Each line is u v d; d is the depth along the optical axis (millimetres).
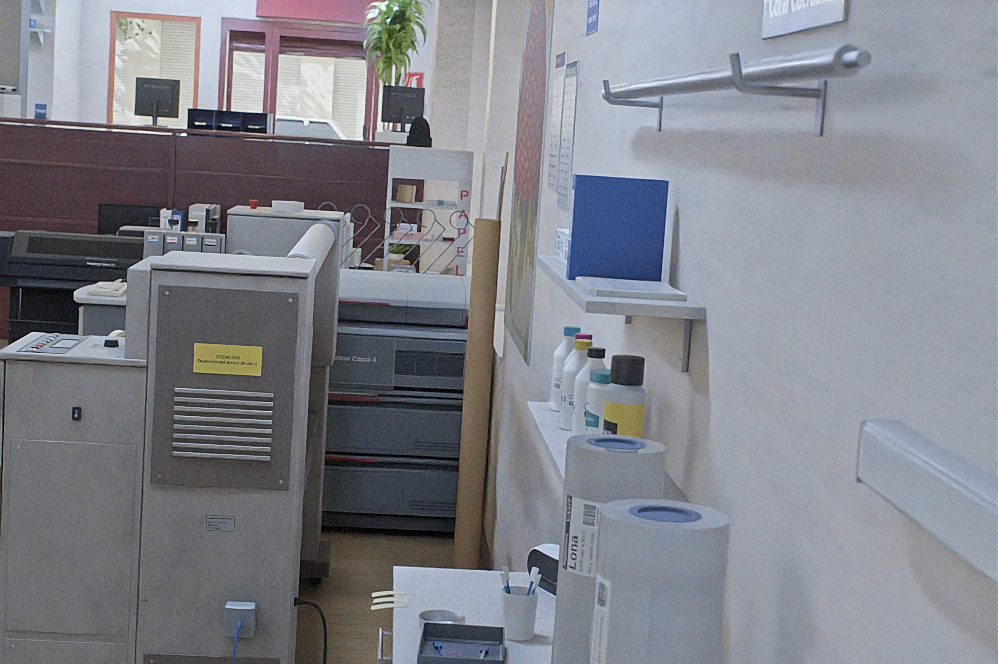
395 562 7009
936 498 1368
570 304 4498
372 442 7318
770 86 1954
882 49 1732
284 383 3973
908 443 1480
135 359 3946
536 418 3305
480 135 11488
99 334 7840
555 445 3032
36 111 13802
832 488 1825
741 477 2281
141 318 3935
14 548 3983
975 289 1418
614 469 2374
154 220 6084
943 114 1527
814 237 1964
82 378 3944
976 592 1375
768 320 2174
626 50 3681
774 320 2141
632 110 3534
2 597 3998
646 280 2873
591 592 2400
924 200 1568
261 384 3970
